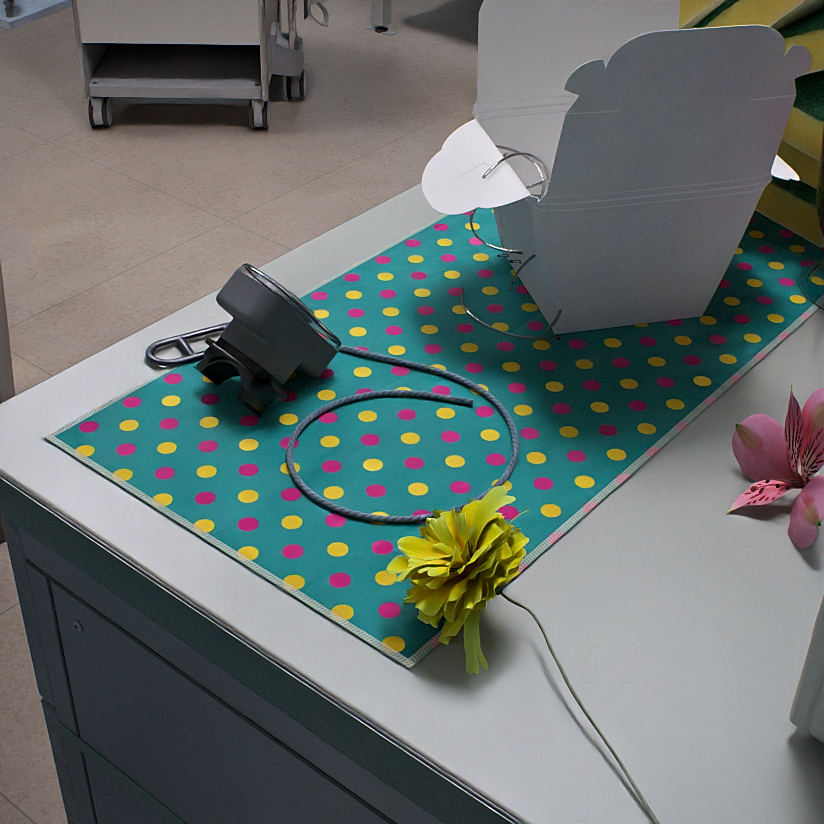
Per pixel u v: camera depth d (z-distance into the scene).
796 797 0.499
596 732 0.524
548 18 0.772
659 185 0.696
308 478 0.649
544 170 0.765
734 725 0.528
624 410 0.699
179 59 3.204
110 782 0.748
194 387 0.710
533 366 0.732
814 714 0.508
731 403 0.708
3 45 3.583
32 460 0.658
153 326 0.761
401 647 0.558
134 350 0.740
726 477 0.657
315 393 0.707
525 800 0.497
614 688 0.543
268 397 0.688
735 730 0.525
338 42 3.632
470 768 0.508
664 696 0.540
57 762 0.797
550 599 0.585
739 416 0.699
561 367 0.731
